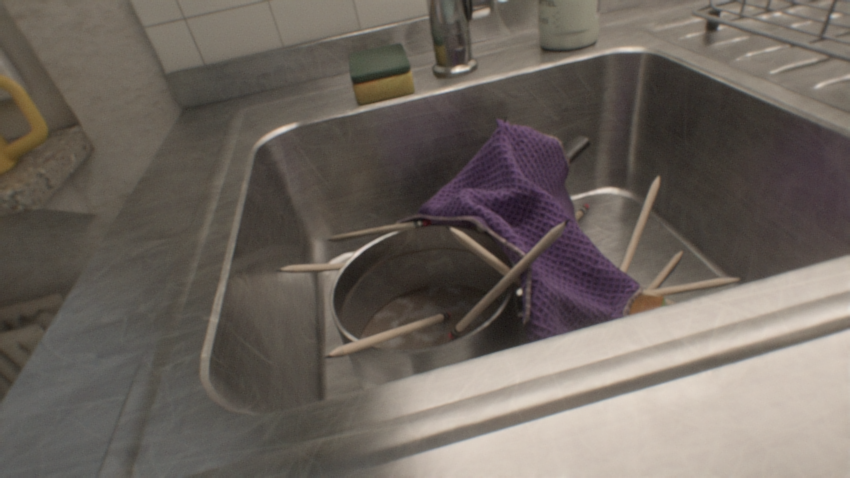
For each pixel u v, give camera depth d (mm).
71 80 593
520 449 191
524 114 555
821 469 168
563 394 203
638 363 209
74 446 228
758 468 171
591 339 225
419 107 527
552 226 423
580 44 544
